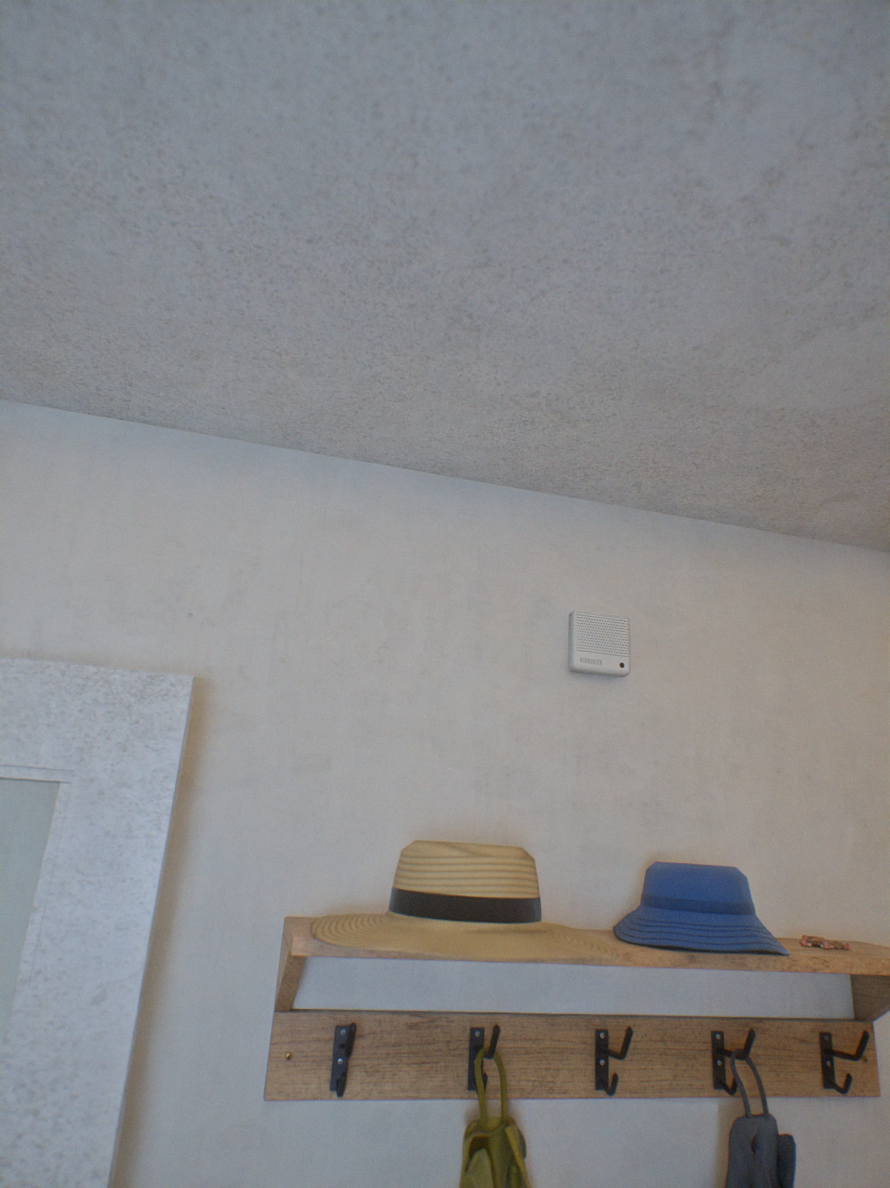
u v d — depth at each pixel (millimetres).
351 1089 944
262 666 1088
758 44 559
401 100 620
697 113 614
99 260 820
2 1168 725
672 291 809
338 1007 984
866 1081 1106
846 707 1309
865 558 1416
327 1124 943
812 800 1240
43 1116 743
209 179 708
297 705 1084
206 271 826
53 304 896
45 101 641
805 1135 1080
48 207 753
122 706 870
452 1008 1016
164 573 1093
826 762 1268
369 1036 966
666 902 962
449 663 1158
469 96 613
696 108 610
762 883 1177
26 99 641
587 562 1269
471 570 1213
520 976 1049
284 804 1040
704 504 1291
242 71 605
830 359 901
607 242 750
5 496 1070
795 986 1141
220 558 1119
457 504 1241
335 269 810
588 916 1096
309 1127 937
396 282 823
